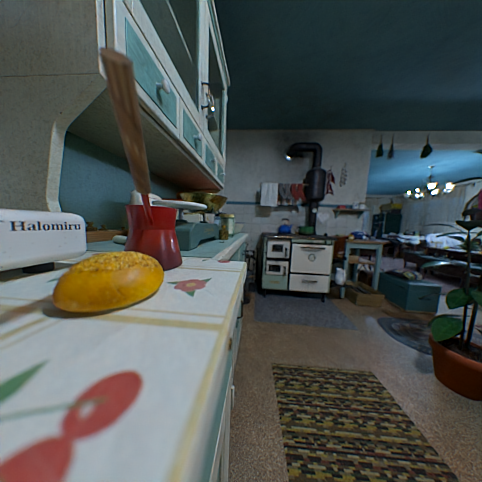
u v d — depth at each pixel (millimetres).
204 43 670
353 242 1964
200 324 102
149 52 357
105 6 271
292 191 2123
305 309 1739
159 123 425
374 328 1458
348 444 663
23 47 277
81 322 99
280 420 738
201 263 254
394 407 809
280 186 2126
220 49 885
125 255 134
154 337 89
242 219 2549
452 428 736
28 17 271
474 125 2074
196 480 51
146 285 123
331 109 1900
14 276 168
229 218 787
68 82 277
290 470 586
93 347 80
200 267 231
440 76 1442
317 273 1837
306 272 1845
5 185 307
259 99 1794
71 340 84
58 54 274
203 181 952
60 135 301
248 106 1908
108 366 70
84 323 98
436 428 734
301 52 1292
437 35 1143
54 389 60
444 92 1605
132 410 54
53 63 276
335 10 1035
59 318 102
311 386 898
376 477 578
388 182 4692
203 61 669
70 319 101
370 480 571
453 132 2204
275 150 2411
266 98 1776
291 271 1858
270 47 1266
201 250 372
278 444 657
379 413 780
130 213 194
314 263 1823
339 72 1445
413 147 2366
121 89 83
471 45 1195
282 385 897
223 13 1073
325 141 2344
